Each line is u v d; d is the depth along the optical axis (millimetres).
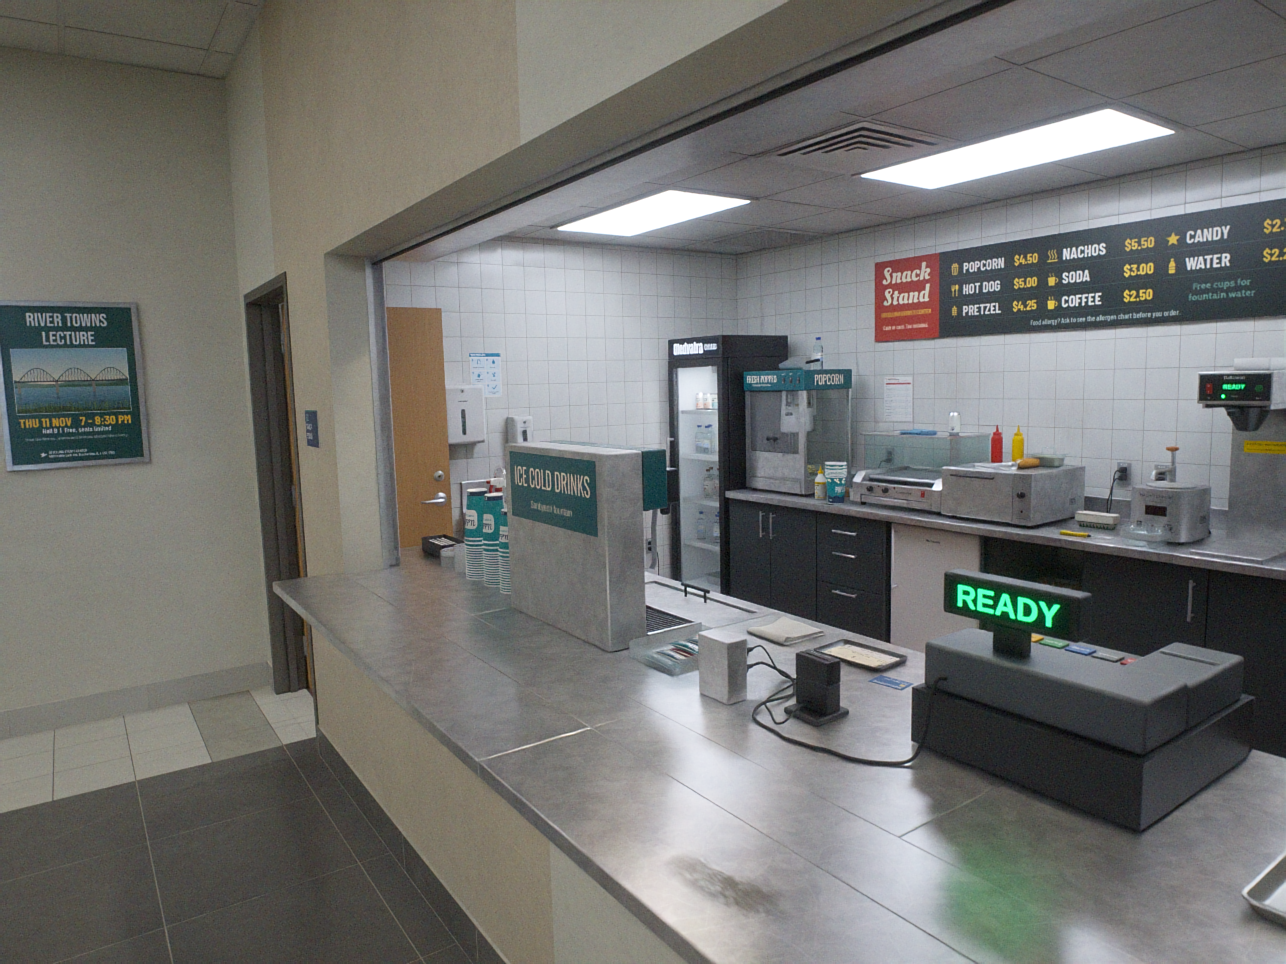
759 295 6257
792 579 5246
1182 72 2651
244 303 4350
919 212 4912
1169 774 1290
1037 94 2851
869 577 4734
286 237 3500
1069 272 4313
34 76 3893
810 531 5083
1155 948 996
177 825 3192
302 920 2600
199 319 4381
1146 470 4105
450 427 5087
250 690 4644
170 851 3009
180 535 4409
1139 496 3631
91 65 4018
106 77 4057
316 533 3498
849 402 5438
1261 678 3168
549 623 2444
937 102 2920
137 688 4338
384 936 2516
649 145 1685
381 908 2655
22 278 3933
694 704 1815
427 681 2000
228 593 4566
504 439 5440
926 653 1568
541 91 1654
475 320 5262
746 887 1151
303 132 3145
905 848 1234
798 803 1377
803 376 5175
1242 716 1446
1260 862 1161
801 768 1501
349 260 3104
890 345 5315
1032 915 1069
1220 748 1401
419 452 4866
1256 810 1300
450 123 2027
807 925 1066
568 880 1855
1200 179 3792
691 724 1709
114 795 3441
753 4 1155
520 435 5370
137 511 4286
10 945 2489
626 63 1412
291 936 2523
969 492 4227
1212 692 1385
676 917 1090
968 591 1530
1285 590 3080
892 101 2900
